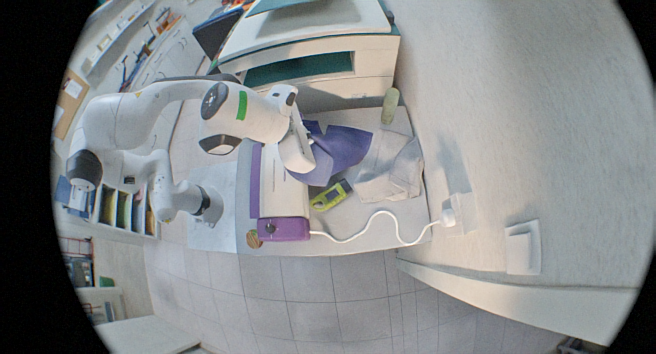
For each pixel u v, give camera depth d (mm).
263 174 554
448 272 471
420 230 586
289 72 670
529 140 199
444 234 518
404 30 611
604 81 50
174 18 1054
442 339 978
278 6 420
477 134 337
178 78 257
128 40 609
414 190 603
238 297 1075
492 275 279
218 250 660
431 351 942
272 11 549
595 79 61
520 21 141
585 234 90
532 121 187
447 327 1015
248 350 895
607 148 63
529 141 200
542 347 688
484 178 327
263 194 533
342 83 694
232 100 269
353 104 818
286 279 1155
